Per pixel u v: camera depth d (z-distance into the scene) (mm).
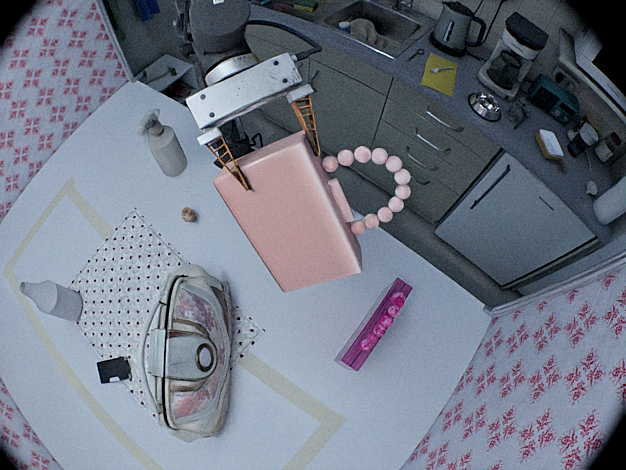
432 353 693
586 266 1065
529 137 960
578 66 651
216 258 763
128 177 840
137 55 1527
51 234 773
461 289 748
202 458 596
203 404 517
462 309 730
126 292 721
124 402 630
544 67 1002
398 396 659
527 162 932
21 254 746
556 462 229
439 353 693
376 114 1345
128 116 926
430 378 672
